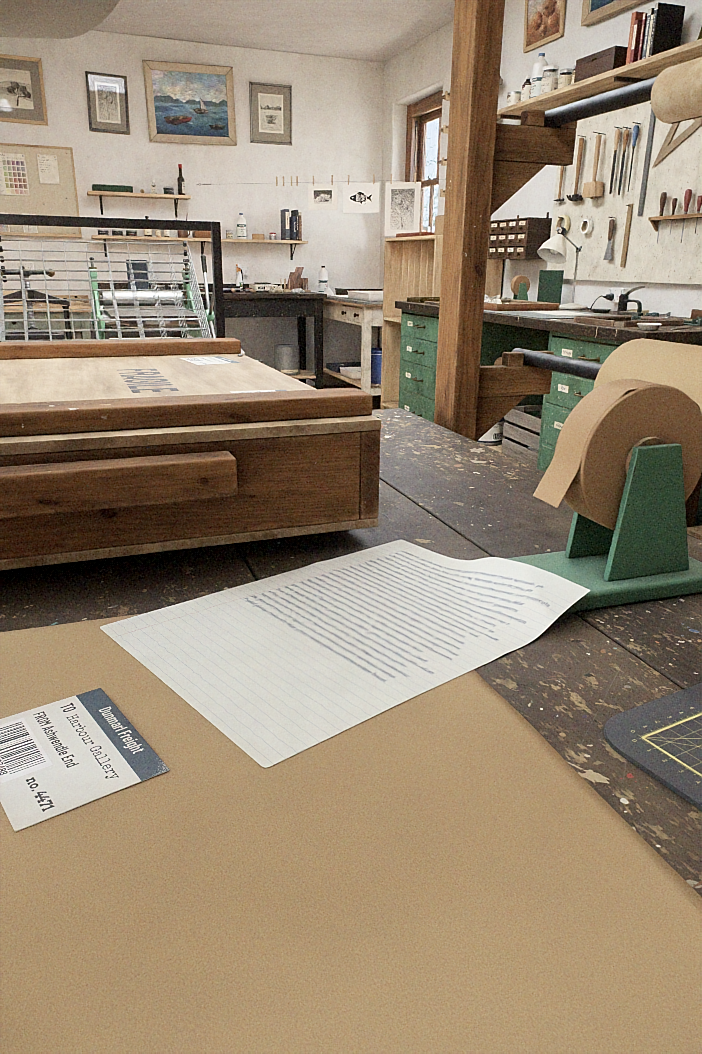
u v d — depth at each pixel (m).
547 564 0.631
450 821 0.362
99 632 0.540
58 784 0.382
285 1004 0.273
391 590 0.614
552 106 4.395
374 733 0.428
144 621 0.556
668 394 0.574
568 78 4.135
